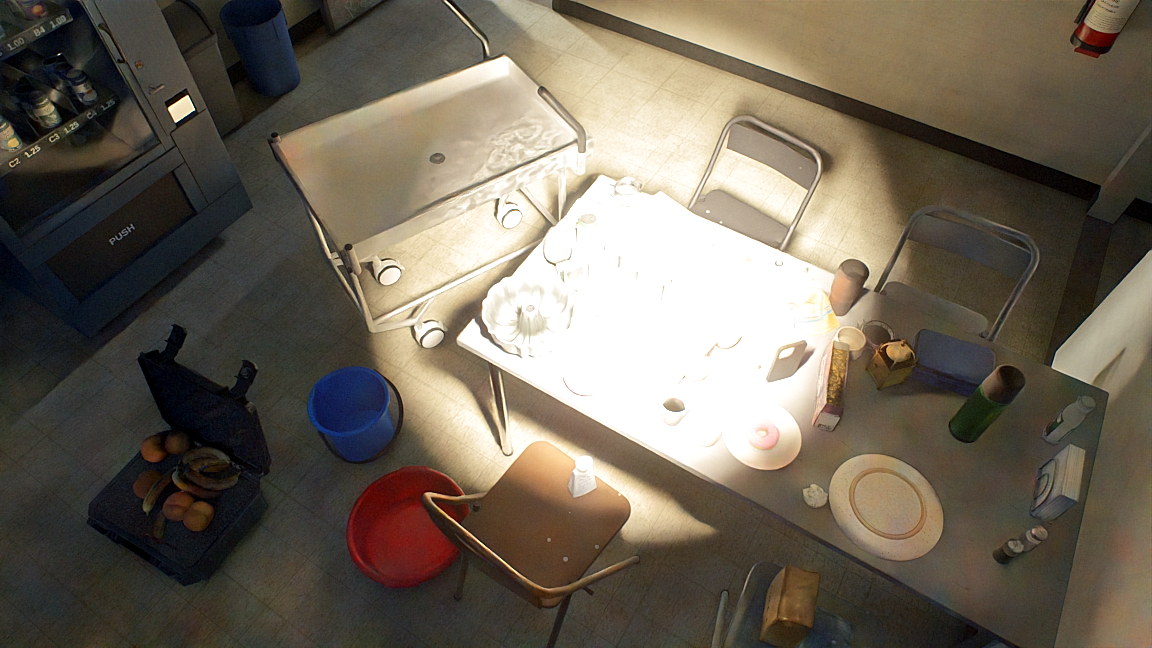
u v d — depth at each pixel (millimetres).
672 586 2392
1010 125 3445
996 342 2988
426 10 4416
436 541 2470
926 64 3461
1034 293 3144
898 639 2299
